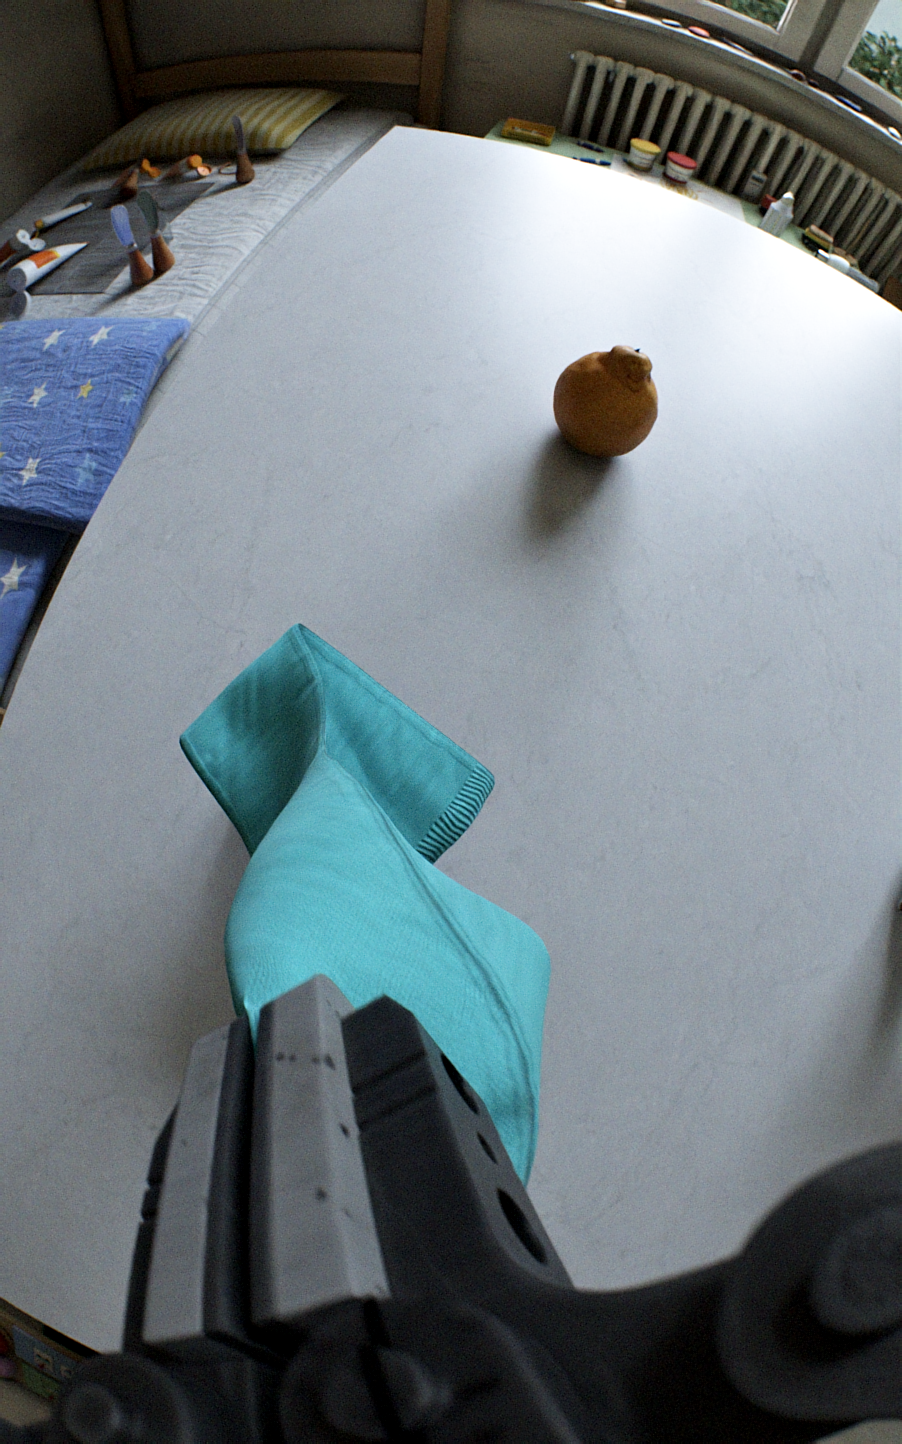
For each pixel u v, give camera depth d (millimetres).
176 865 292
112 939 280
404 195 429
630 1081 284
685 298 421
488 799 313
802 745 335
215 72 792
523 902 303
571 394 322
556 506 356
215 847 296
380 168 442
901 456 407
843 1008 300
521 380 378
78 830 291
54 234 740
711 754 329
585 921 303
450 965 74
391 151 453
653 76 669
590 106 788
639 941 302
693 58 607
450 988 71
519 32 667
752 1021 295
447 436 362
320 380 366
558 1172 270
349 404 362
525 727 323
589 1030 290
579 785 319
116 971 276
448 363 377
